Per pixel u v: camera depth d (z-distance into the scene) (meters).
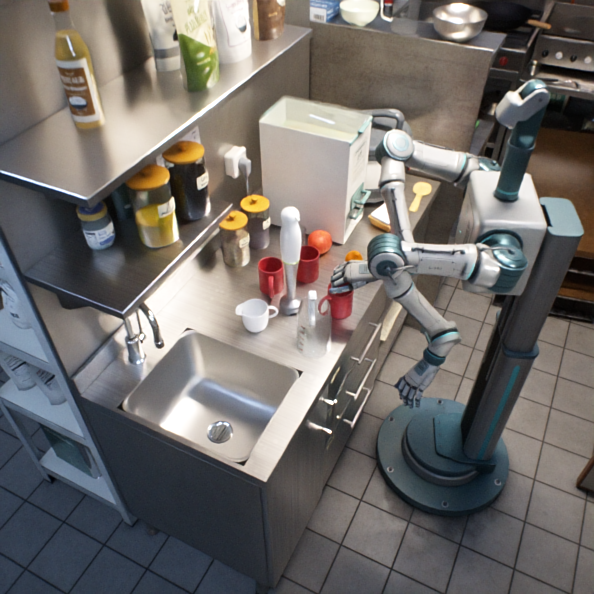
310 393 1.589
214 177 1.892
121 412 1.549
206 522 1.786
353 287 1.638
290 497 1.698
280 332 1.753
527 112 1.323
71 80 1.093
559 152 3.314
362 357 1.835
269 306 1.732
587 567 2.091
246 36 1.402
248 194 2.010
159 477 1.719
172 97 1.273
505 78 3.557
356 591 2.039
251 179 2.134
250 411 1.805
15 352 1.611
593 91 3.359
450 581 2.060
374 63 2.159
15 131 1.150
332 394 1.779
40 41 1.136
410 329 2.940
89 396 1.588
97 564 2.113
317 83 2.319
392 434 2.443
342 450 2.444
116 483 1.950
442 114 2.166
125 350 1.707
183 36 1.205
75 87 1.103
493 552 2.132
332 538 2.175
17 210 1.216
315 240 1.965
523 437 2.481
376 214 2.120
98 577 2.081
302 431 1.577
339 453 2.222
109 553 2.142
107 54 1.304
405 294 1.476
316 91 2.344
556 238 1.494
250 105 1.955
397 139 1.619
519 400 2.620
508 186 1.467
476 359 2.795
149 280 1.264
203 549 1.979
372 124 2.119
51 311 1.403
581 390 2.657
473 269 1.391
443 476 2.243
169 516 1.916
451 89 2.091
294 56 2.133
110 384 1.617
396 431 2.453
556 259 1.538
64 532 2.200
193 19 1.224
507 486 2.320
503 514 2.236
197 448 1.468
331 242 1.995
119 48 1.332
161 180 1.242
